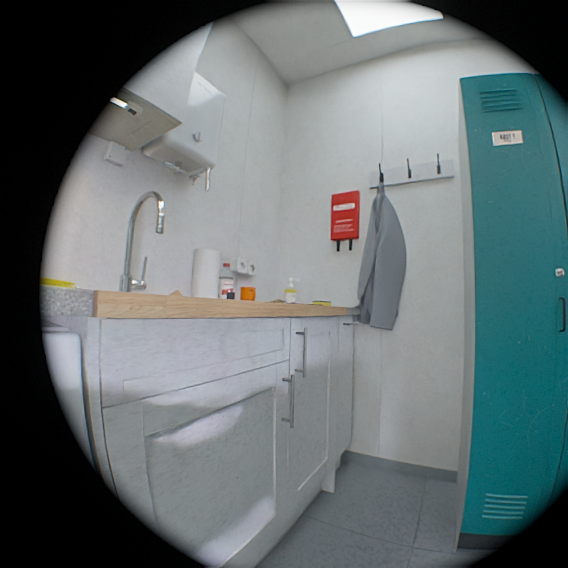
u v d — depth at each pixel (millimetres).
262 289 1619
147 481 410
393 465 1377
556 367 724
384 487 1236
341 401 1294
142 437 414
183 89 732
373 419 1442
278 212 1774
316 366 1061
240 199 1437
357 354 1504
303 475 951
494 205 825
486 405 798
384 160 1514
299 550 833
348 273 1559
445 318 1330
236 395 640
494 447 776
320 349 1095
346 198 1552
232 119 1350
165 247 1031
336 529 952
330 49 1524
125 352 406
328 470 1143
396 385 1406
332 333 1191
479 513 769
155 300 415
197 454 530
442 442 1290
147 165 937
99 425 347
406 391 1383
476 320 829
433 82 1418
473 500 783
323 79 1729
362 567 758
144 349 438
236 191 1407
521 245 787
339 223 1559
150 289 973
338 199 1572
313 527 959
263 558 777
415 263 1408
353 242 1559
